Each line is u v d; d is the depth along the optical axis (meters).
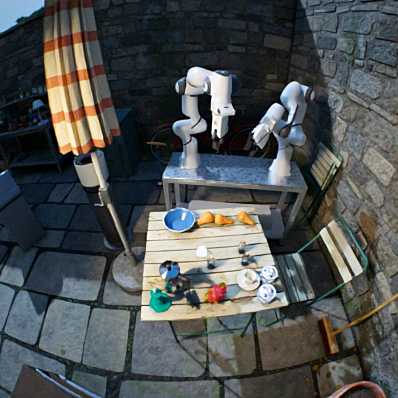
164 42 2.301
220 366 1.187
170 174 1.609
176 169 1.663
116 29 2.109
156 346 1.284
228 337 1.357
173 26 2.168
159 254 1.103
